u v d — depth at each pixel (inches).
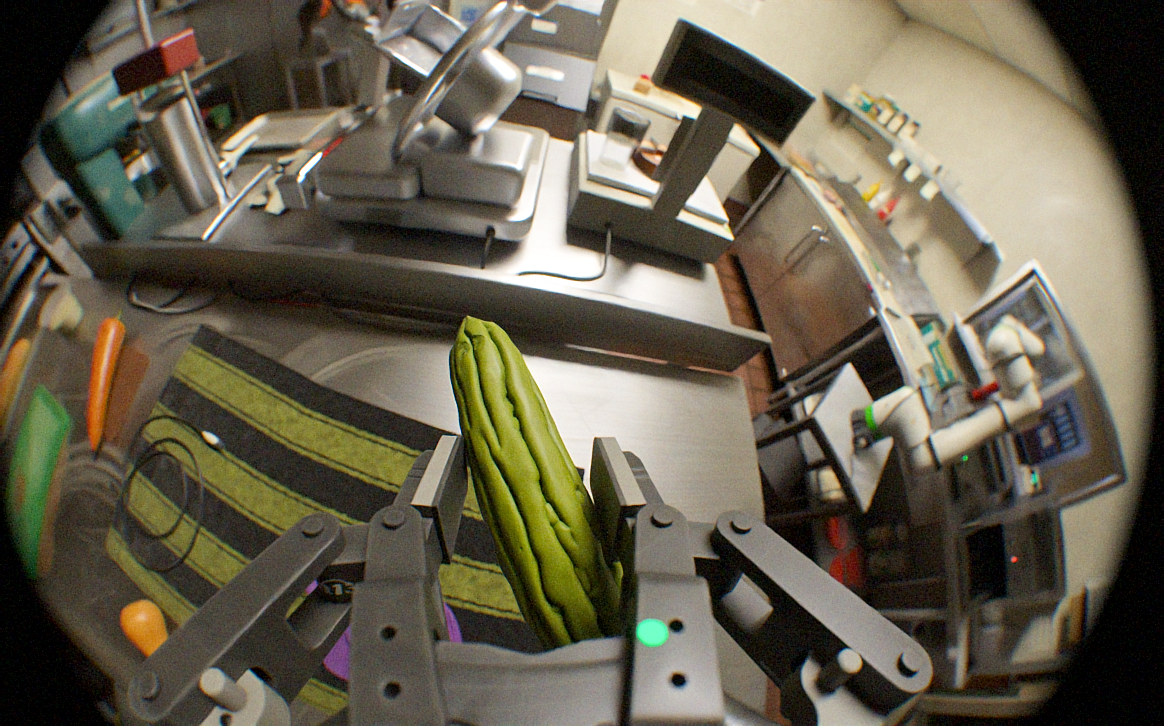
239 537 9.80
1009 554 14.73
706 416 20.73
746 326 81.96
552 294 17.60
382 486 13.62
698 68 13.34
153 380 10.67
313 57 49.60
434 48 20.17
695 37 11.74
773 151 69.48
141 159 15.69
